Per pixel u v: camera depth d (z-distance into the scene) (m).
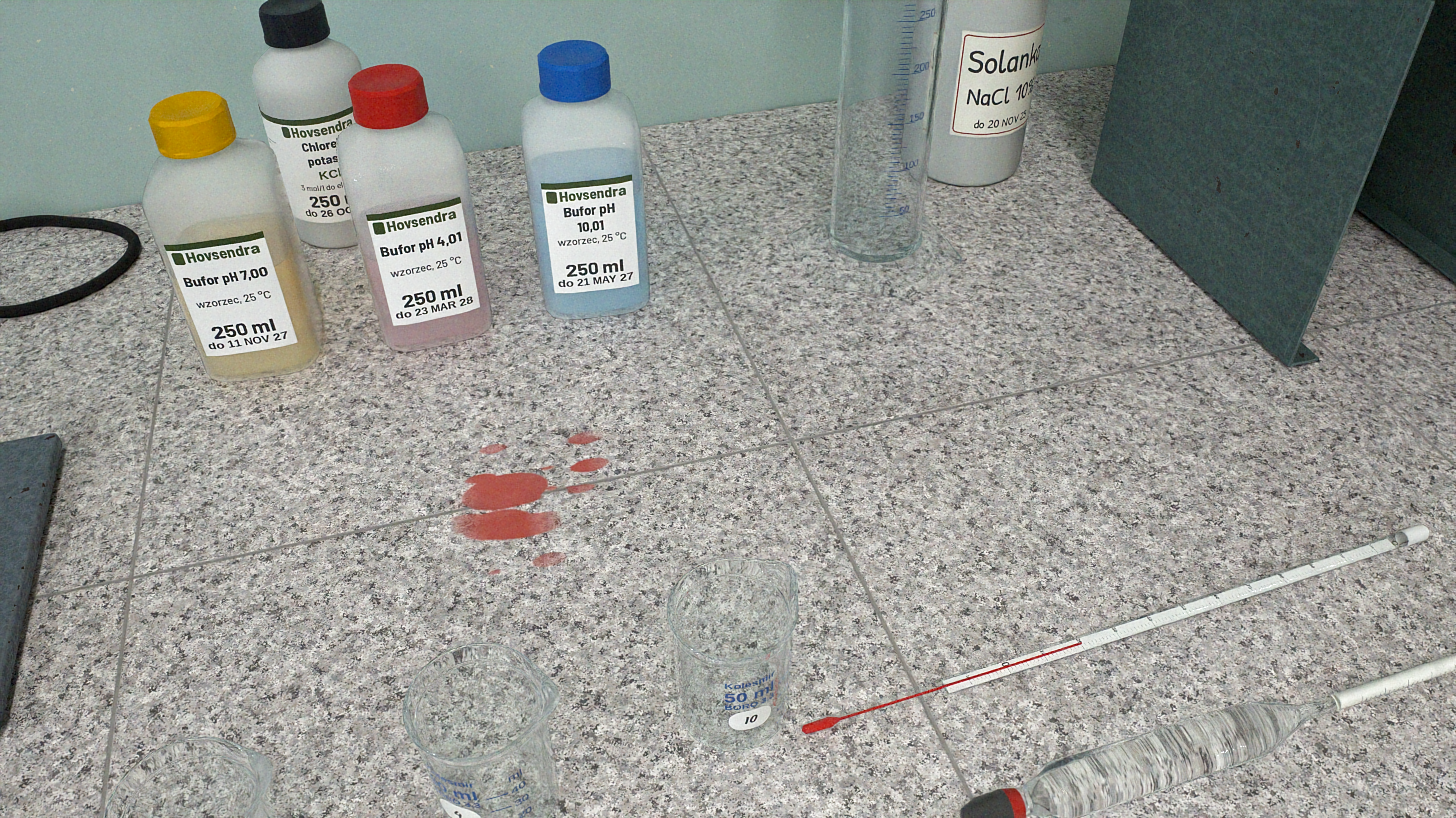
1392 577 0.462
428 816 0.383
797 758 0.400
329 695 0.421
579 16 0.715
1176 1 0.592
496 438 0.531
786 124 0.777
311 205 0.636
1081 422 0.539
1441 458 0.518
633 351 0.582
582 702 0.419
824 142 0.757
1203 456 0.520
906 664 0.432
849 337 0.591
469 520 0.490
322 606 0.454
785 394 0.555
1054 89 0.822
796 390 0.557
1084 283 0.629
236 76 0.674
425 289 0.558
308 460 0.520
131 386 0.562
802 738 0.407
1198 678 0.425
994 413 0.544
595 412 0.545
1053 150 0.749
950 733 0.408
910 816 0.383
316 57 0.594
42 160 0.670
